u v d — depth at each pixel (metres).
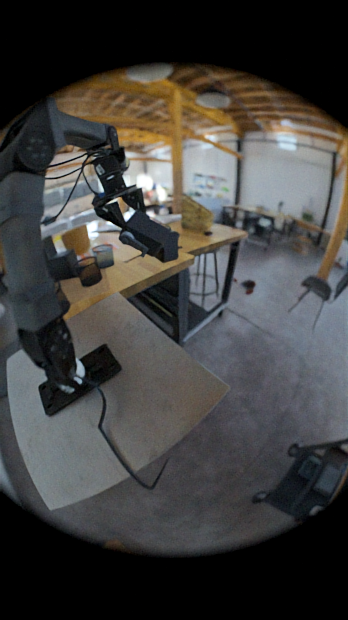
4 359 1.186
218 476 0.599
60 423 0.176
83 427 0.180
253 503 0.345
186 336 1.337
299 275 2.482
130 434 0.181
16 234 0.095
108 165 0.231
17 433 0.131
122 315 0.376
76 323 0.358
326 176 2.506
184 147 5.609
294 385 1.030
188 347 1.437
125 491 0.508
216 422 0.916
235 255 1.238
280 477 0.475
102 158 0.207
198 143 5.335
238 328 1.580
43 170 0.090
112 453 0.154
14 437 0.575
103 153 0.209
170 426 0.193
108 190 0.283
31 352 0.147
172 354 0.293
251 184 5.300
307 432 0.683
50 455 0.125
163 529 0.266
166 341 0.316
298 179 3.556
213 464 0.675
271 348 1.357
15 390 0.199
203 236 0.925
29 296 0.123
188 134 2.641
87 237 0.771
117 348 0.304
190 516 0.360
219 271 2.492
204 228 1.042
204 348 1.420
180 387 0.243
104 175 0.250
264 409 0.934
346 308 1.714
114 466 0.138
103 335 0.329
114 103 1.613
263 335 1.486
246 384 1.120
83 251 0.794
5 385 0.940
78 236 0.709
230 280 1.449
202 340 1.490
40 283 0.139
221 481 0.565
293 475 0.376
